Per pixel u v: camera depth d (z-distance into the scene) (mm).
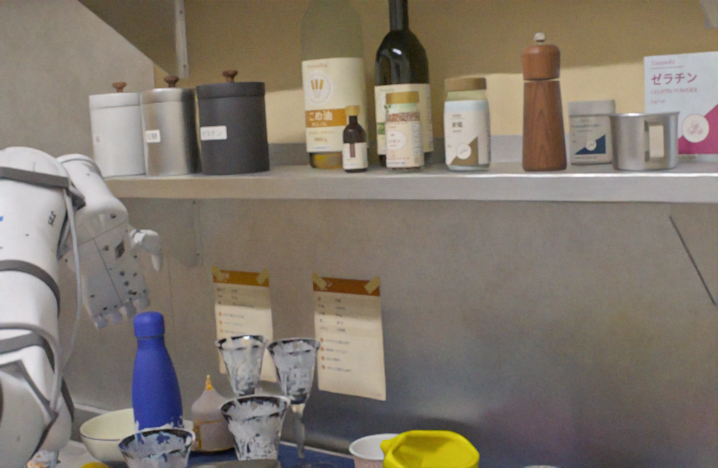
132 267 1116
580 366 1227
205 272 1619
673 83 1040
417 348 1377
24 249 855
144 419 1315
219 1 1523
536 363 1264
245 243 1554
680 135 1043
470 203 1293
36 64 1830
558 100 1014
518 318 1272
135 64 1658
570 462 1253
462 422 1347
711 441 1135
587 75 1172
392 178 1098
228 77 1320
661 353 1159
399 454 1050
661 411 1168
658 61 1048
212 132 1292
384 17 1339
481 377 1318
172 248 1578
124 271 1111
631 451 1199
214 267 1603
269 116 1491
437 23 1289
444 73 1293
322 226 1453
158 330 1318
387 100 1122
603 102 1074
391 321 1398
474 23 1256
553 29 1191
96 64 1721
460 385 1341
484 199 1030
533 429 1280
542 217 1232
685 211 978
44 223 904
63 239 942
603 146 1081
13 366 709
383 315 1406
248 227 1546
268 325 1546
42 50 1813
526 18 1210
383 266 1394
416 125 1117
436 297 1346
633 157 953
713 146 1022
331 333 1469
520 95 1230
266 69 1482
